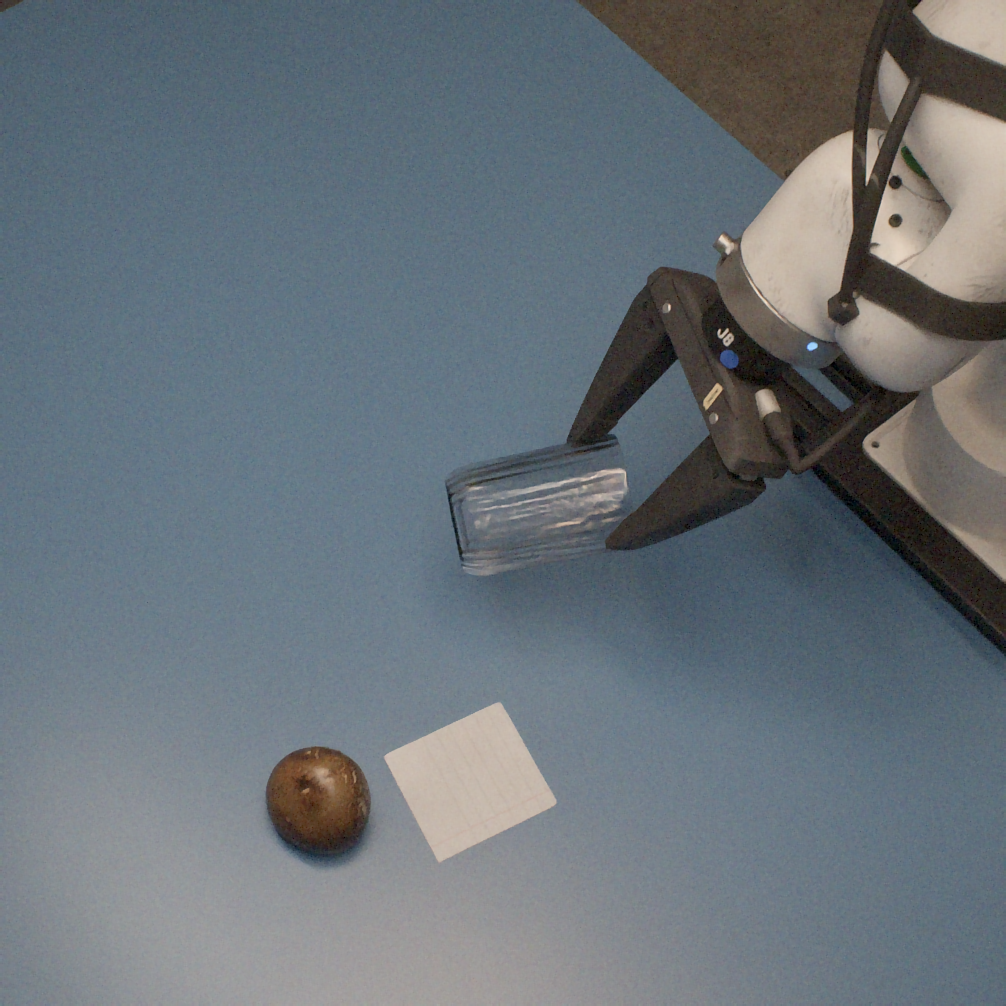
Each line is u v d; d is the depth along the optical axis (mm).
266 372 1143
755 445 872
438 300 1182
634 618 1065
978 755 1031
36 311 1158
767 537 1100
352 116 1264
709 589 1078
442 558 1079
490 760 1011
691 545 1094
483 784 1003
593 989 946
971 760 1029
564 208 1230
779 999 949
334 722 1018
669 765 1016
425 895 968
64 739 1003
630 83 1296
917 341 784
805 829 1001
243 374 1141
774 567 1089
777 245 828
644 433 1136
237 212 1211
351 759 968
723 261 871
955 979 961
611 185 1244
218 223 1205
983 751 1033
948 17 732
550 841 988
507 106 1277
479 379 1150
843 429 859
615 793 1005
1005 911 982
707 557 1090
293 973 941
